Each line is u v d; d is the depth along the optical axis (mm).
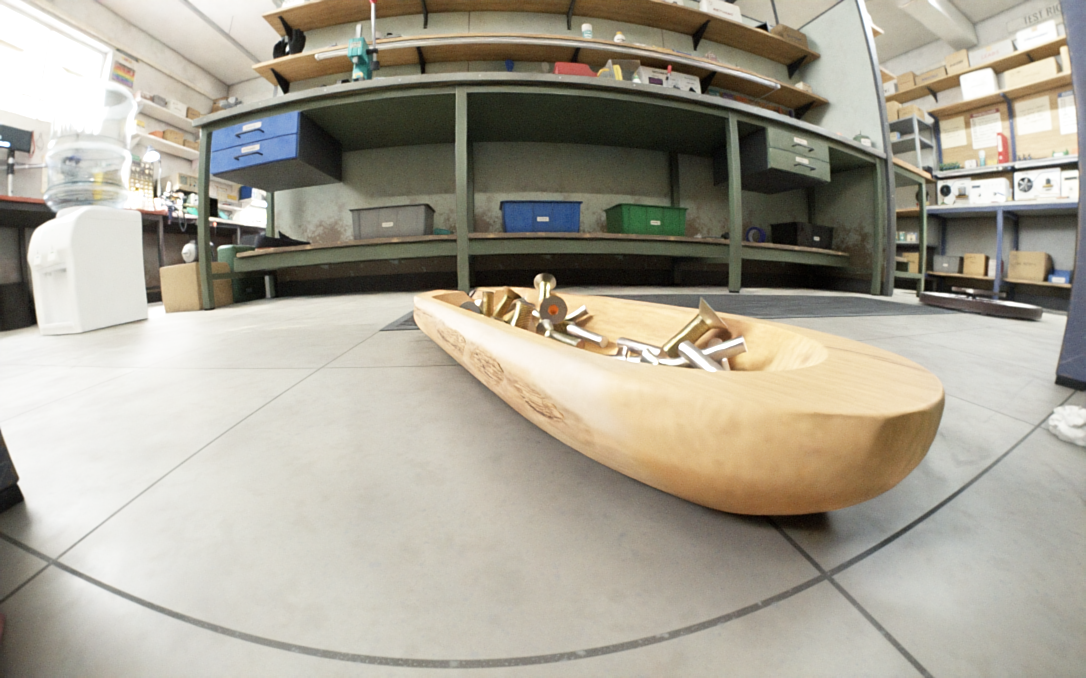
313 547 119
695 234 1943
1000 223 1303
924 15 1274
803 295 1305
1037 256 1089
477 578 112
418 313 394
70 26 986
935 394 74
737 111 1232
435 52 1536
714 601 92
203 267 1159
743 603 88
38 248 608
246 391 297
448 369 382
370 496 159
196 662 56
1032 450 96
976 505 85
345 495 158
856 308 854
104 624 52
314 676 65
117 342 545
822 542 104
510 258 1883
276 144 1092
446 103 1232
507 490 168
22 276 1086
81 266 695
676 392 104
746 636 75
